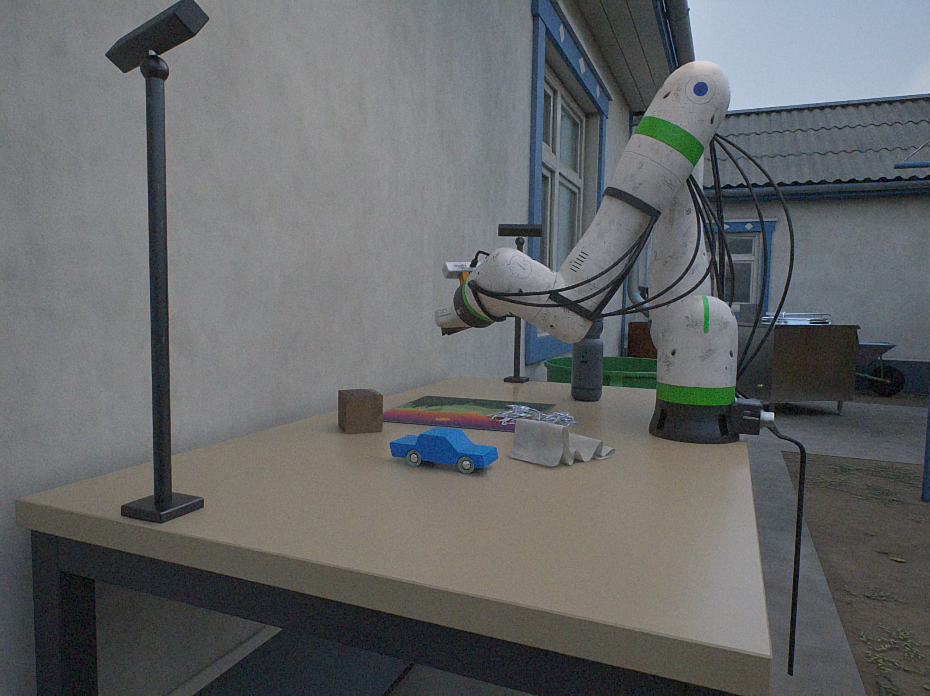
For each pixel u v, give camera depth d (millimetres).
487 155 2204
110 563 697
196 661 1064
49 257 803
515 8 2404
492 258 1104
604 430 1181
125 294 906
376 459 943
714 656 451
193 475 843
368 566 571
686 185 1257
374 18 1486
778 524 3000
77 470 851
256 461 919
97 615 889
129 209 906
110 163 875
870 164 7734
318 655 1385
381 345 1586
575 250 1144
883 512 3213
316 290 1326
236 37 1082
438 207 1856
